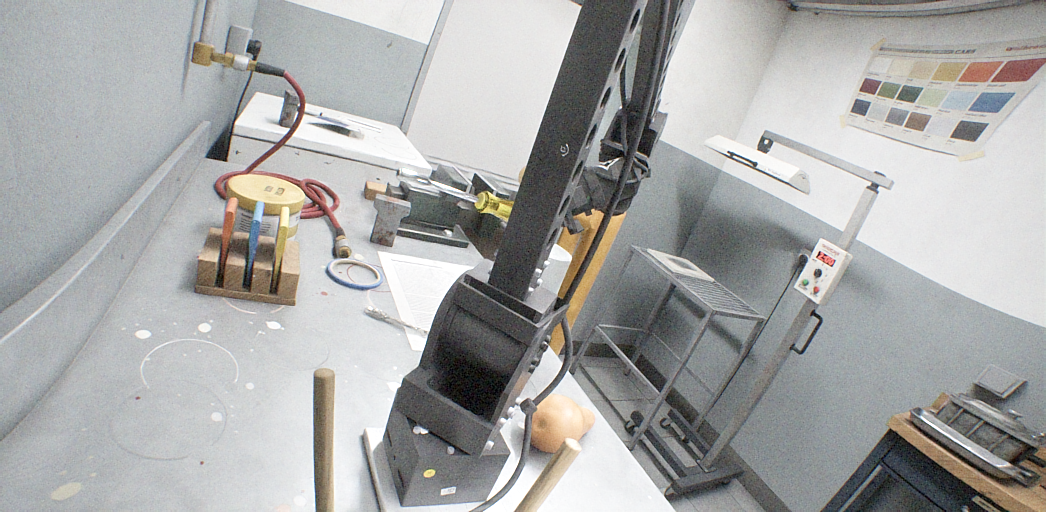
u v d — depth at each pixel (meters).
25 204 0.312
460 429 0.365
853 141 1.894
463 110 2.195
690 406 2.519
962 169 1.509
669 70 2.106
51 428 0.305
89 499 0.274
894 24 1.756
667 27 0.427
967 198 1.487
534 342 0.360
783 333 2.120
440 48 2.001
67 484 0.277
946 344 1.489
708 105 2.302
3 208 0.293
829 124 2.005
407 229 0.954
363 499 0.379
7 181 0.217
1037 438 1.090
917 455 1.153
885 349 1.682
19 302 0.298
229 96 1.287
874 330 1.735
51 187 0.338
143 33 0.460
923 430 1.156
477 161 2.358
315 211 0.885
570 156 0.307
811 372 1.961
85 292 0.363
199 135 0.798
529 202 0.330
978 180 1.467
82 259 0.363
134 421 0.336
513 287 0.361
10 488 0.268
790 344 1.719
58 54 0.323
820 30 2.057
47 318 0.307
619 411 2.399
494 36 2.072
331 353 0.542
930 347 1.534
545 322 0.363
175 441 0.340
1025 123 1.397
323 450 0.169
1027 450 1.120
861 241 1.831
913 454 1.162
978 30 1.529
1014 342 1.343
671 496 1.846
